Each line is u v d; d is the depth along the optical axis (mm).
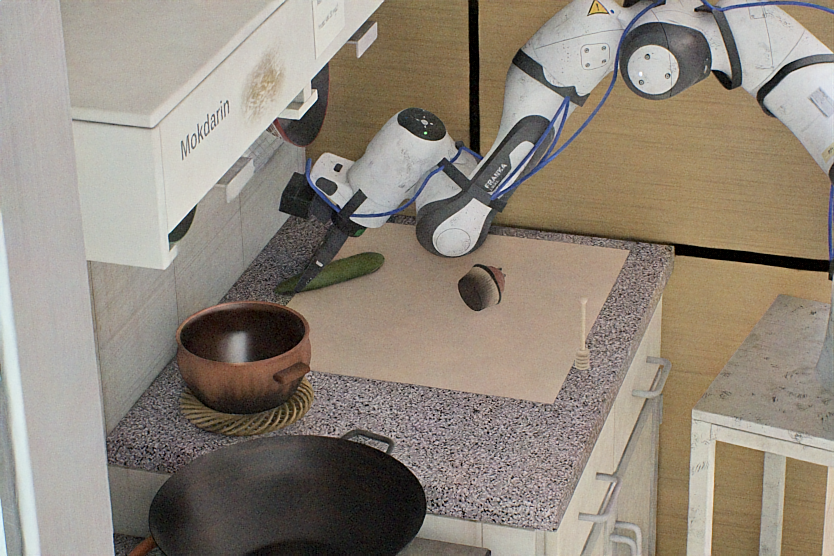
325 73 3371
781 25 2860
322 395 2965
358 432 2720
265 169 3353
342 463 2698
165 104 1778
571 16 2928
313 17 2097
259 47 1968
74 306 1003
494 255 3334
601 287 3231
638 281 3247
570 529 2852
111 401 2891
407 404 2939
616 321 3137
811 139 2880
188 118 1826
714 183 3328
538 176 3413
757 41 2852
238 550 2644
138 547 2832
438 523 2776
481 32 3336
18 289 950
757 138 3275
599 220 3414
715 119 3282
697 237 3376
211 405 2877
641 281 3247
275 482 2703
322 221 3162
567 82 2949
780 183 3296
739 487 3549
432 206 3027
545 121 2964
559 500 2724
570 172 3393
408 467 2796
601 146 3358
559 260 3314
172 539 2582
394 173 3054
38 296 968
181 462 2858
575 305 3182
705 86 3264
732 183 3319
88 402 1030
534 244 3365
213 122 1881
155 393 2981
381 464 2670
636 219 3394
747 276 3380
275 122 3186
